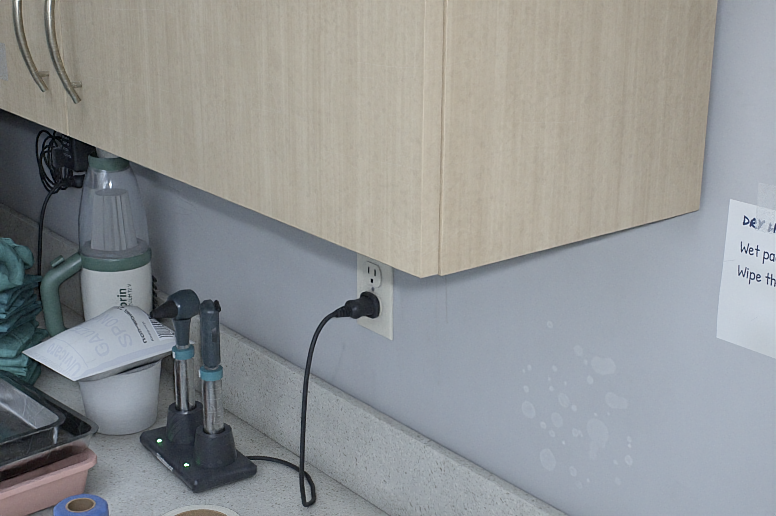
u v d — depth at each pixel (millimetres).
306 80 980
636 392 1213
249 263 1761
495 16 891
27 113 1446
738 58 1048
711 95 1077
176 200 1901
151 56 1178
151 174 1951
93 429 1601
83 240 1869
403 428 1518
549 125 954
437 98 878
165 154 1192
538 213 971
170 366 1979
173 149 1178
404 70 881
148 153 1220
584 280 1241
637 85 1007
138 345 1734
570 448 1303
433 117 880
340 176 968
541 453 1341
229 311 1833
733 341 1106
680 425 1176
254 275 1756
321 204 996
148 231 1913
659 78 1022
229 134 1090
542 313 1299
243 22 1038
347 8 920
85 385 1755
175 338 1779
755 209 1062
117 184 1844
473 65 890
